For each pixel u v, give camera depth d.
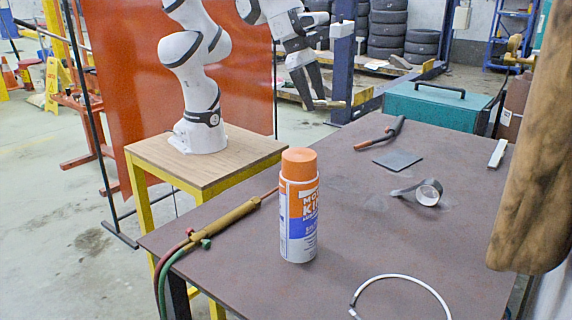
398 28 6.822
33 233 2.376
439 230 0.954
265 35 2.893
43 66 5.139
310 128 4.002
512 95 1.677
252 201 1.018
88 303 1.879
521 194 0.431
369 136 1.493
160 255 0.864
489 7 6.318
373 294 0.764
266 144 1.358
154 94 2.279
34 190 2.845
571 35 0.337
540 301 0.779
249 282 0.792
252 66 2.903
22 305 1.856
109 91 2.084
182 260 0.850
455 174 1.218
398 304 0.740
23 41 9.035
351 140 1.457
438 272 0.820
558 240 0.448
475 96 1.919
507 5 6.148
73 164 3.174
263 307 0.733
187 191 1.153
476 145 1.423
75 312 1.826
